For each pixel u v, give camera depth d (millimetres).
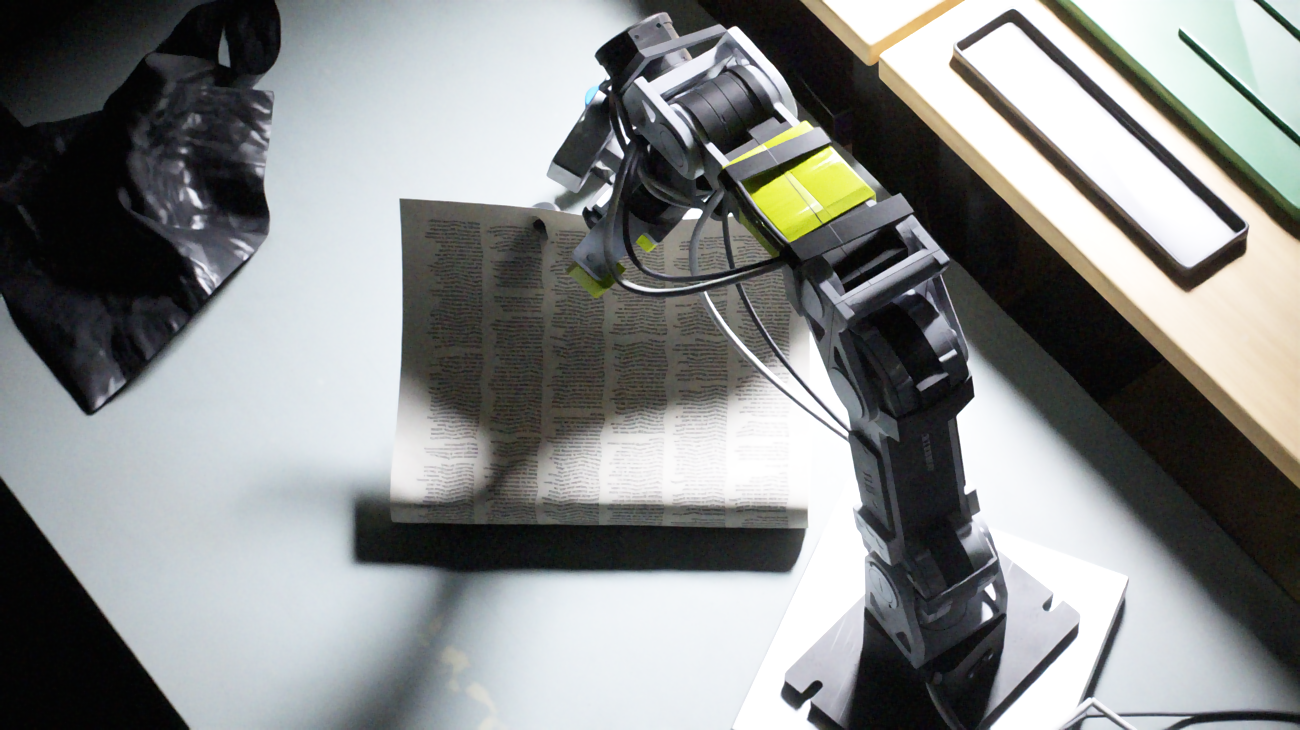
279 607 2187
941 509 2006
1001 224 2991
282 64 2467
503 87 2456
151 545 2215
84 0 3213
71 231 2363
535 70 2466
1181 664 2170
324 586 2197
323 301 2337
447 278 2219
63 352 2295
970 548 2016
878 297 1840
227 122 2388
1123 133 2285
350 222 2379
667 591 2198
